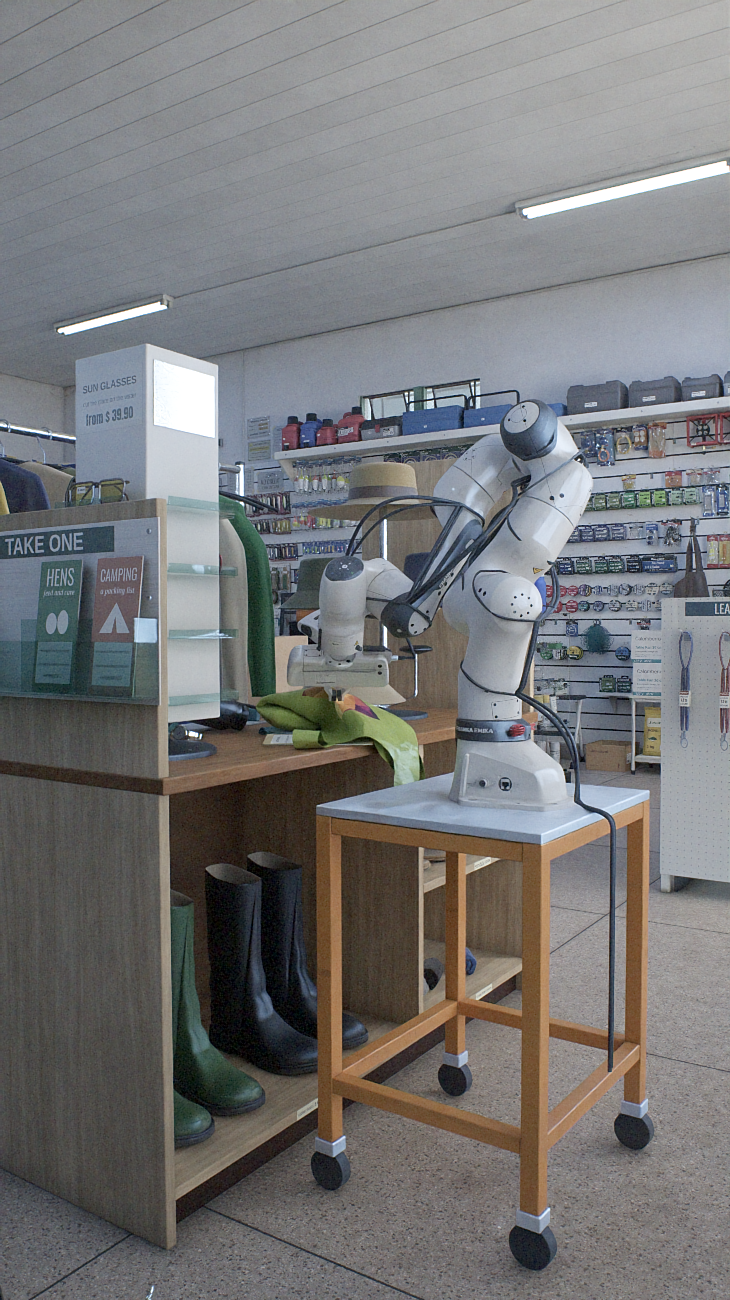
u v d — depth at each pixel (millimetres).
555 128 4821
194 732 1948
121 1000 1557
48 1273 1454
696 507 6598
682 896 3526
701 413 6498
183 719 1738
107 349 8744
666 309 6698
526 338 7279
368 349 8054
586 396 6735
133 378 1673
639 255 6521
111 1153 1580
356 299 7441
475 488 1847
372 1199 1659
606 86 4424
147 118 4707
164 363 1688
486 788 1674
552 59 4209
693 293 6593
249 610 2819
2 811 1715
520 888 2626
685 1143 1828
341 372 8207
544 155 5109
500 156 5124
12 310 7609
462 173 5326
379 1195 1671
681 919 3250
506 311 7364
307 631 1929
